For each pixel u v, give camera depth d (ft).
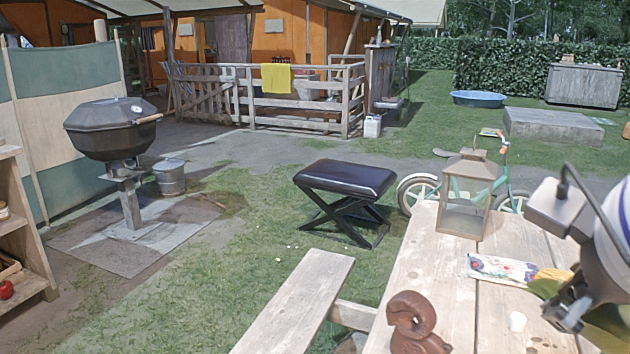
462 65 27.151
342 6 31.337
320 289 4.083
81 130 6.456
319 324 3.584
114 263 6.968
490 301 2.447
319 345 5.111
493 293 2.525
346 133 15.397
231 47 32.083
